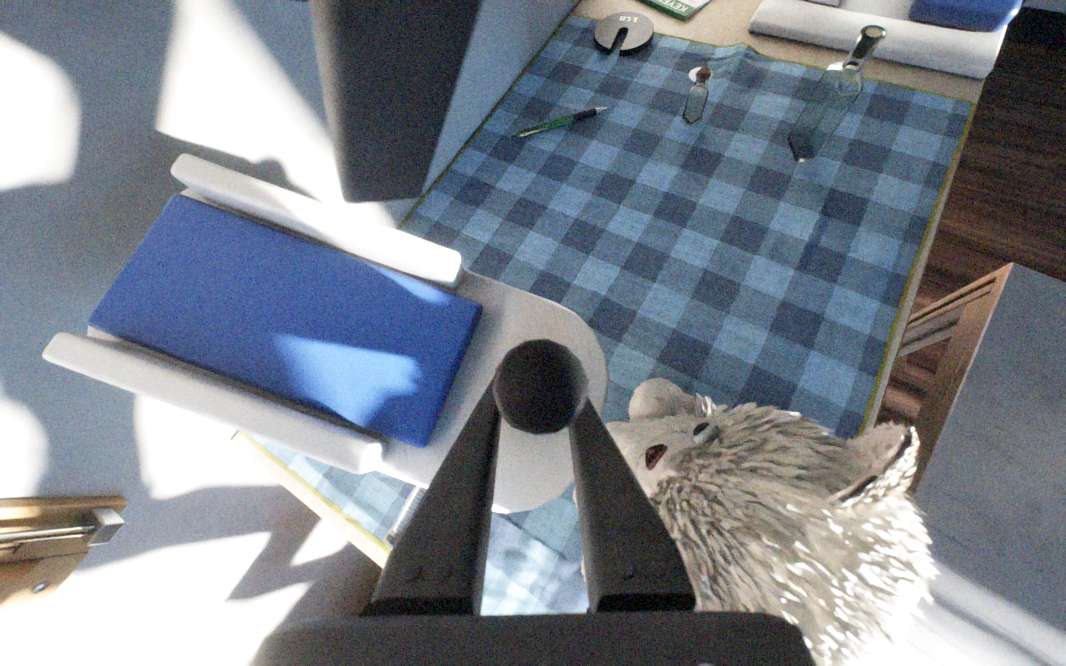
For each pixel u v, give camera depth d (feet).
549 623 0.274
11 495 0.944
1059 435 1.342
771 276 1.369
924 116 1.535
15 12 0.663
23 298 0.817
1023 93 4.754
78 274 0.874
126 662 1.450
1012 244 4.087
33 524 0.970
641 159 1.633
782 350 1.270
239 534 1.662
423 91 0.217
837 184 1.471
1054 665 1.135
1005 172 4.398
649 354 1.321
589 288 1.435
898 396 3.689
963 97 1.548
